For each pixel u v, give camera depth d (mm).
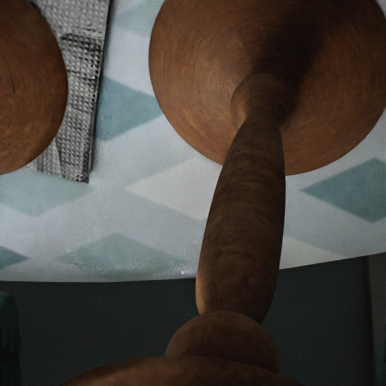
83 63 208
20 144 215
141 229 232
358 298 447
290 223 225
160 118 216
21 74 202
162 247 234
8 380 89
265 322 435
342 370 397
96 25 202
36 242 239
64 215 233
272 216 133
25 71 203
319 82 192
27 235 238
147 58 209
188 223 229
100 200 230
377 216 221
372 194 218
